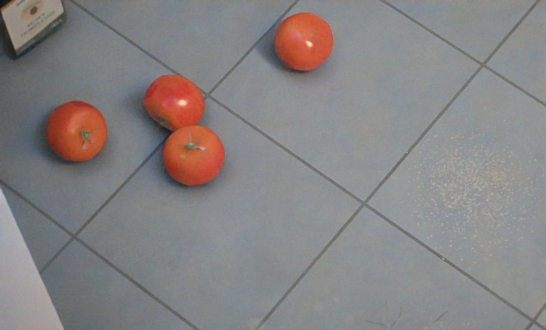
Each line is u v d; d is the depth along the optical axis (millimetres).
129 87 2384
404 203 2285
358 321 2197
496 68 2394
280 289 2222
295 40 2332
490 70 2393
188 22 2439
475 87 2378
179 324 2197
